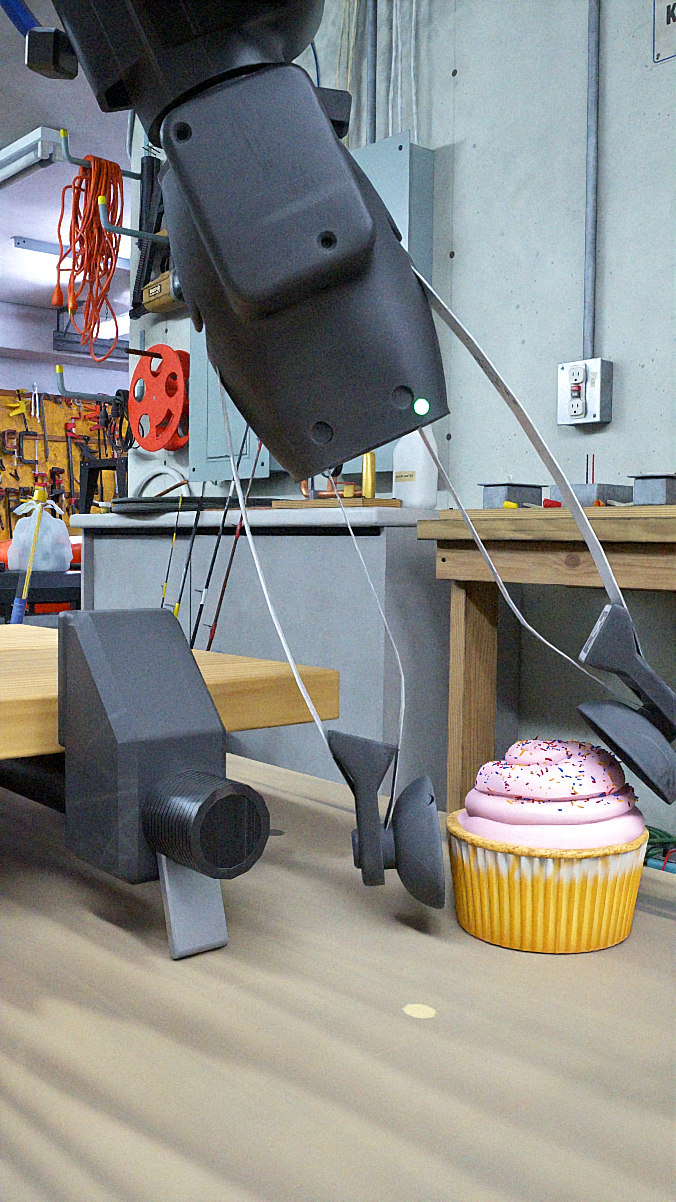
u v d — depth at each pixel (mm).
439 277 2459
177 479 3276
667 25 1987
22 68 3341
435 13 2445
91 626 321
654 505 1600
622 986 289
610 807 315
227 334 303
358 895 363
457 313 2419
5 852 406
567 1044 255
